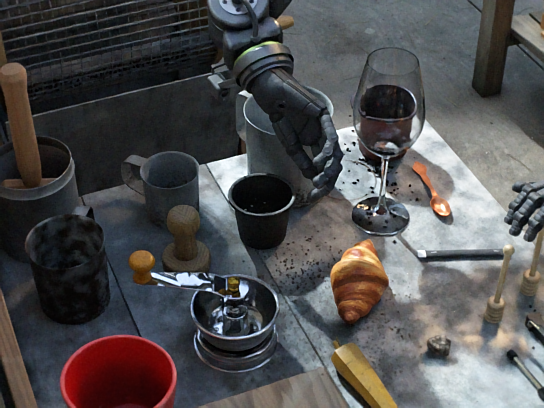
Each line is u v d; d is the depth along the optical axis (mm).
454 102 2911
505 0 2726
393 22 3241
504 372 1072
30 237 1101
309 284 1173
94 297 1109
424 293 1162
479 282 1175
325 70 3030
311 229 1243
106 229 1242
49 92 1821
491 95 2940
